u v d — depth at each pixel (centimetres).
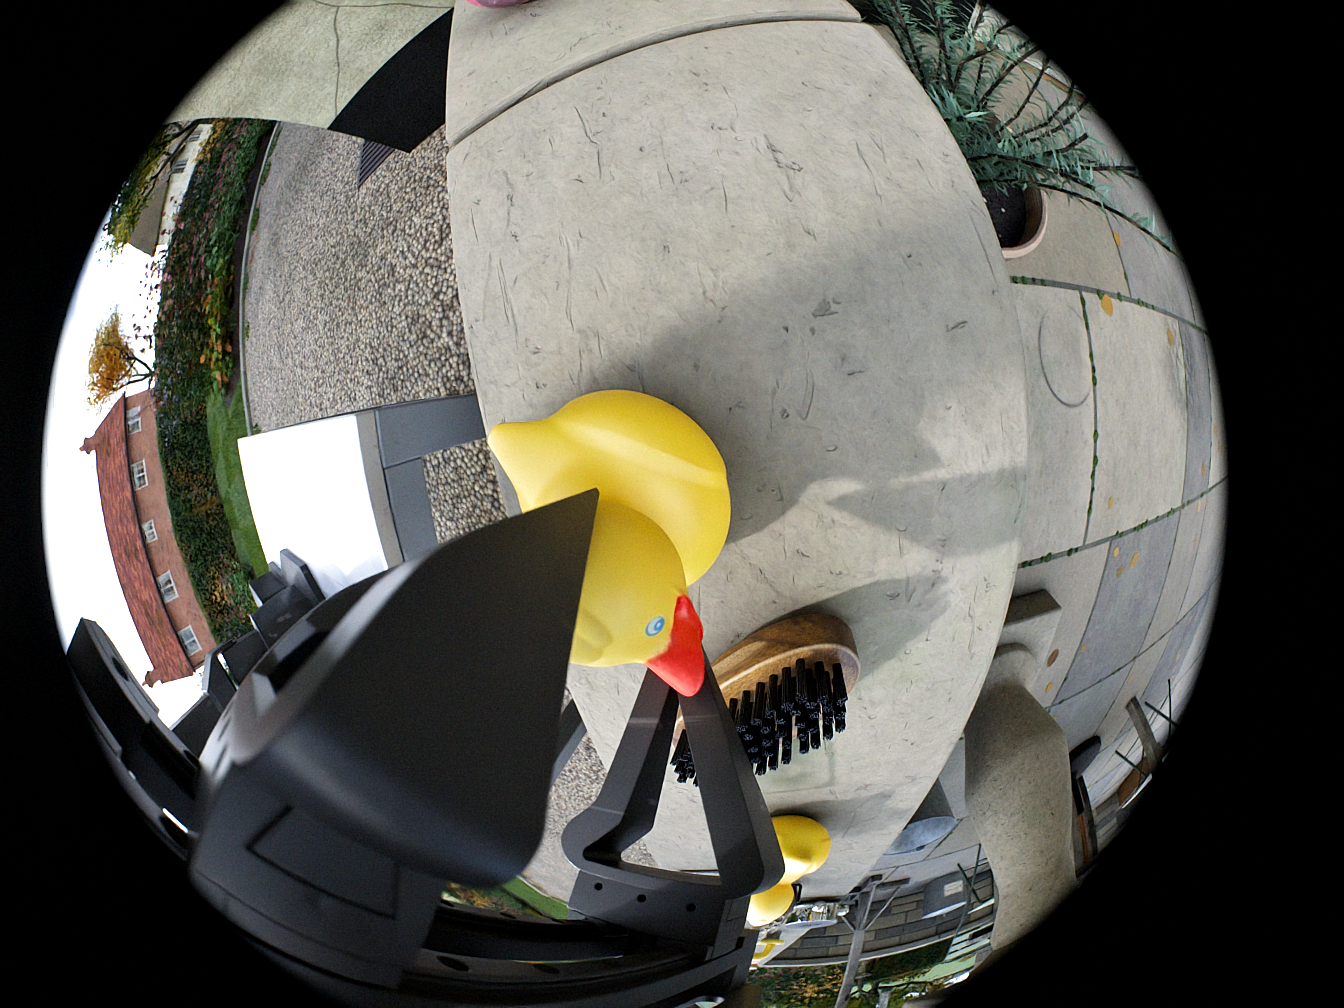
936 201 7.7
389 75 30.5
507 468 11.3
